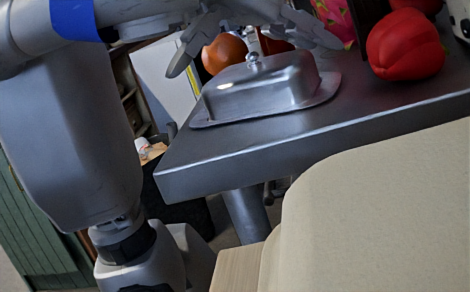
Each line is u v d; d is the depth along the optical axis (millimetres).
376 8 549
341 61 582
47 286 1945
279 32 514
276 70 459
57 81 404
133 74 2802
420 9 611
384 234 103
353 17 523
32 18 272
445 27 595
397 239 99
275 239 175
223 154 410
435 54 391
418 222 101
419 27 383
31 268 1838
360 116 383
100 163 454
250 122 467
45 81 399
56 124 418
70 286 1910
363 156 144
